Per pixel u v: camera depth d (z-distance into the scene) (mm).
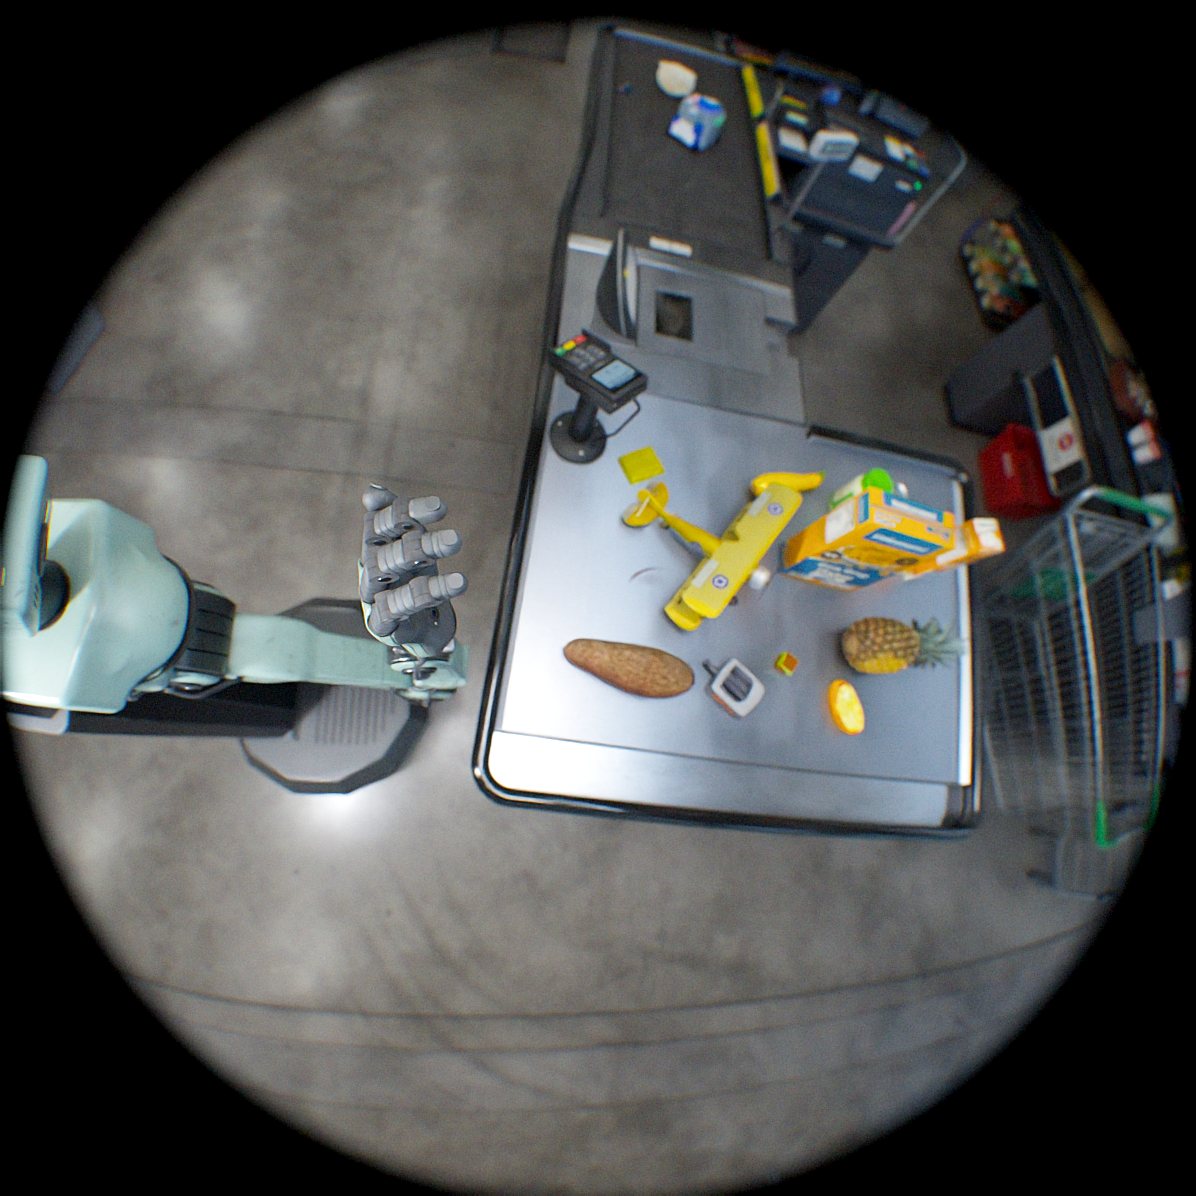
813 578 1098
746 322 1242
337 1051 1403
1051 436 1914
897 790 1069
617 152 1303
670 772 976
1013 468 2265
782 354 1295
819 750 1037
